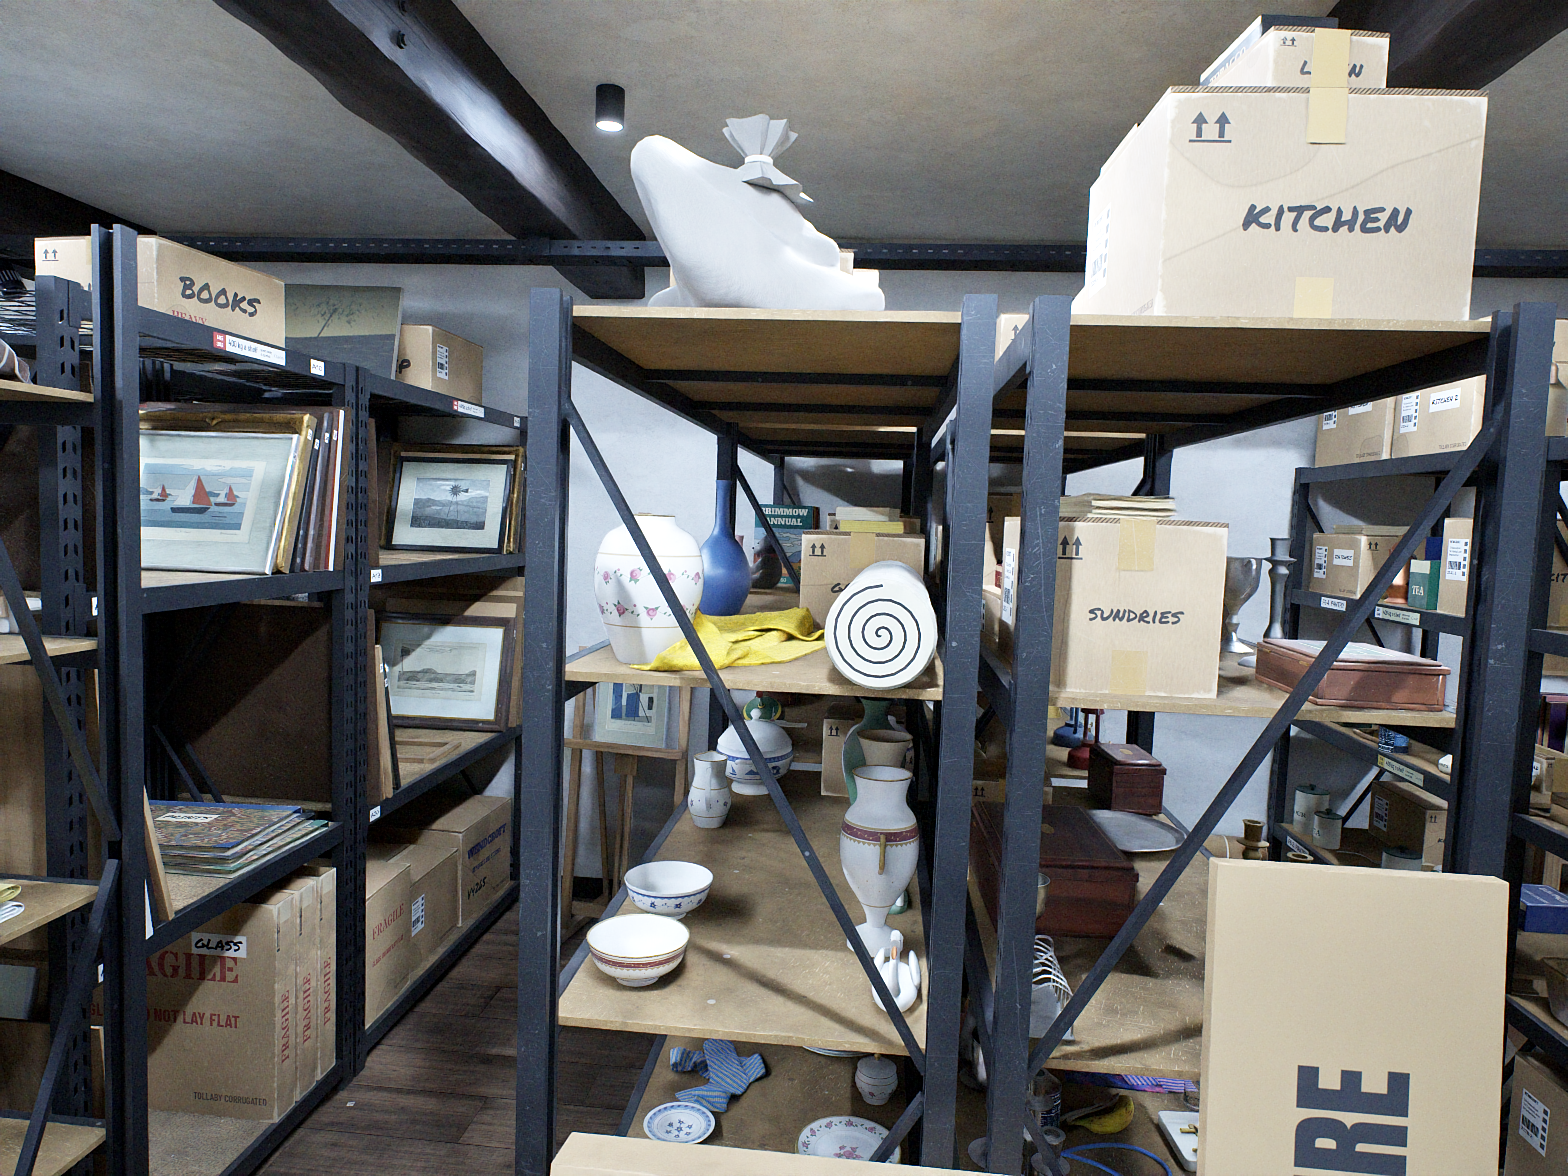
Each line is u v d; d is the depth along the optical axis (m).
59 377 1.883
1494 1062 1.181
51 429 1.883
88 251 2.454
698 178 1.392
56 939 1.961
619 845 4.101
